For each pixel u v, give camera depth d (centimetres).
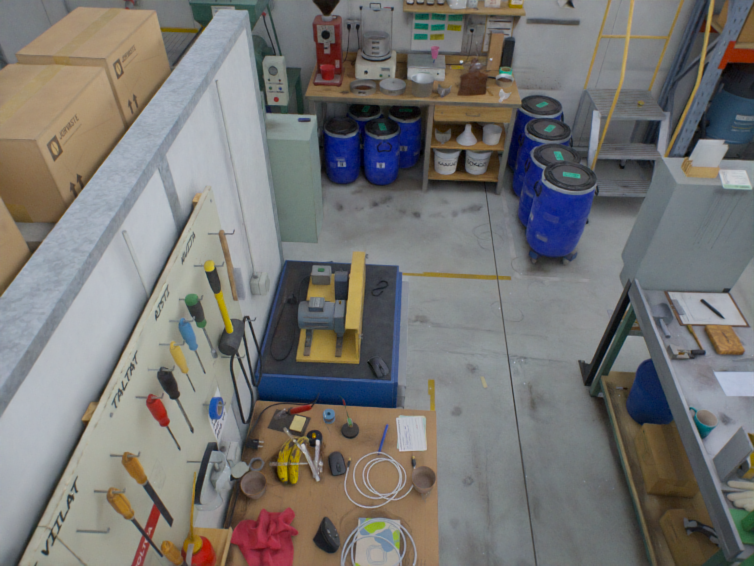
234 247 193.4
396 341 240.6
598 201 481.7
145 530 121.8
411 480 198.6
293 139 229.4
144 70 183.7
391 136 461.6
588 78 461.6
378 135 460.1
